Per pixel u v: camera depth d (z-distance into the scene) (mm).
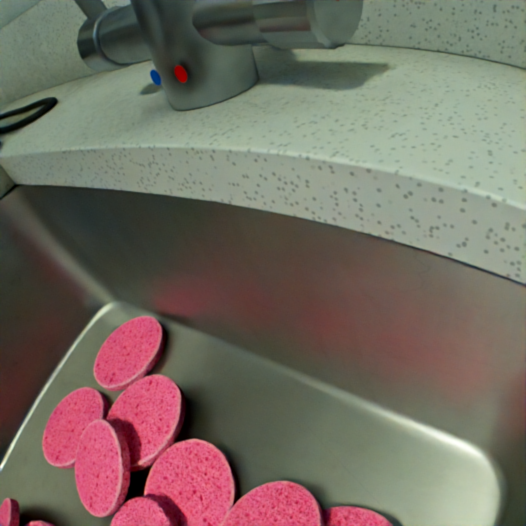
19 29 141
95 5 85
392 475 257
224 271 193
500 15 122
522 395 182
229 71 117
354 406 276
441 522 246
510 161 103
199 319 274
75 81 200
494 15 123
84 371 286
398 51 151
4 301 208
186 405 274
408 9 132
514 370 169
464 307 146
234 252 172
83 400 265
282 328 229
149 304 292
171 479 238
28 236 204
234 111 122
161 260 209
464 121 114
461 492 254
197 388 280
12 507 205
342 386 274
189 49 99
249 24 90
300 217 136
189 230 167
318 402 277
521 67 144
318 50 155
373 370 230
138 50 104
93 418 258
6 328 219
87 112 148
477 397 206
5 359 227
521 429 205
